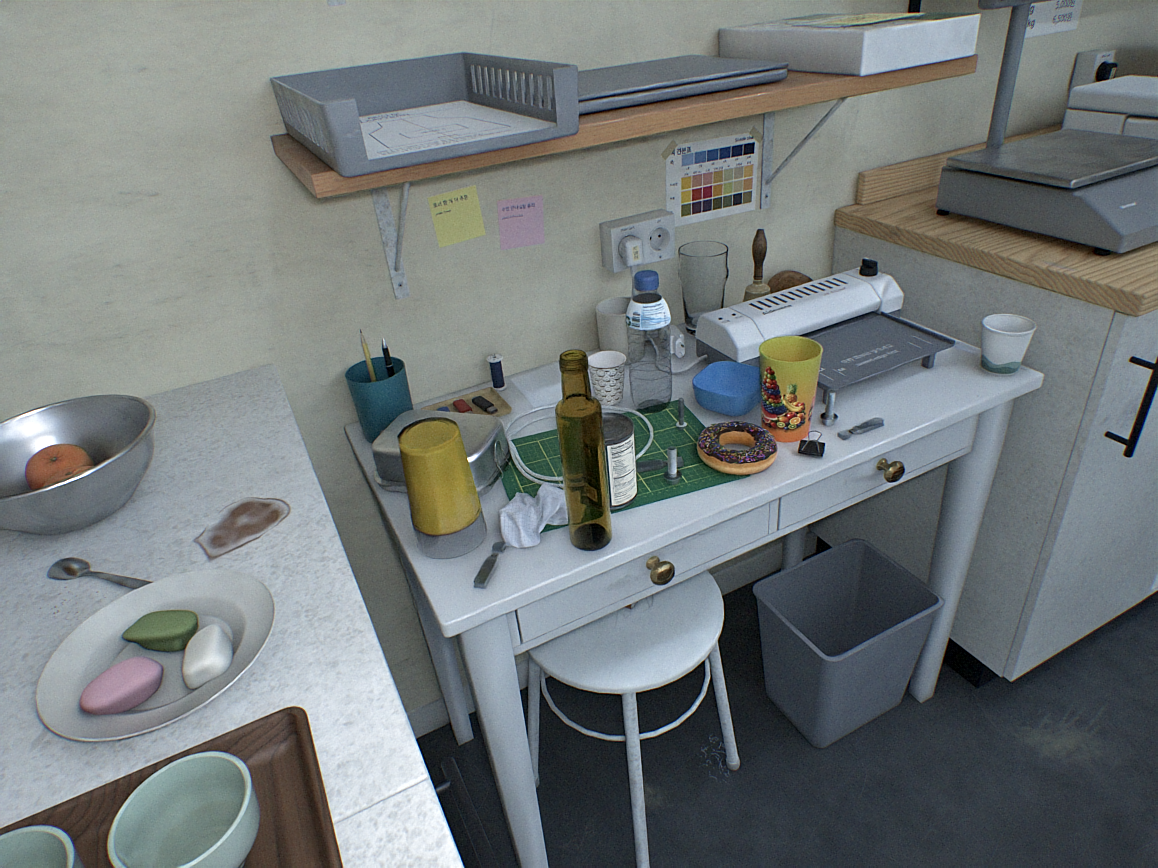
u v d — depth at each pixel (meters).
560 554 0.862
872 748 1.432
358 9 0.935
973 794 1.339
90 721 0.527
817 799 1.355
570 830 1.344
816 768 1.406
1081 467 1.165
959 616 1.485
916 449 1.112
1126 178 1.160
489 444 0.967
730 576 1.790
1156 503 1.369
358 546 1.278
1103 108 1.407
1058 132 1.370
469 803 0.594
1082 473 1.175
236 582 0.638
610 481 0.894
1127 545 1.392
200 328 1.011
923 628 1.367
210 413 0.952
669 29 1.133
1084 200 1.113
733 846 1.296
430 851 0.446
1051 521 1.235
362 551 1.286
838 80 0.953
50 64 0.823
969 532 1.276
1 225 0.865
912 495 1.498
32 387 0.950
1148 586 1.543
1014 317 1.124
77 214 0.893
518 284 1.202
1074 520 1.237
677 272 1.337
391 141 0.785
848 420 1.054
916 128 1.450
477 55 0.962
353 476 1.215
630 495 0.918
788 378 0.961
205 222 0.959
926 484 1.455
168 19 0.853
